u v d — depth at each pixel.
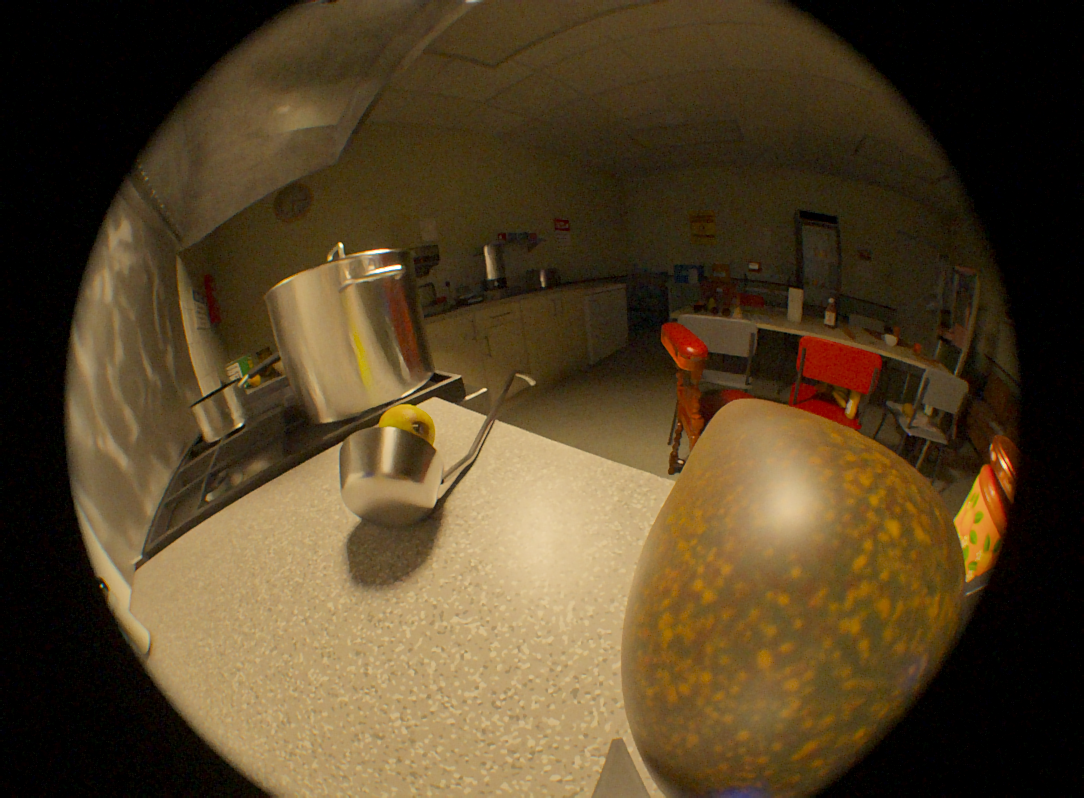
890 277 1.743
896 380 1.902
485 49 0.784
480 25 0.538
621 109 1.695
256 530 0.182
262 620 0.101
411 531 0.194
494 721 0.077
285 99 0.300
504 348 2.213
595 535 0.178
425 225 1.991
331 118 0.586
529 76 1.169
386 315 0.374
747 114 1.272
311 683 0.075
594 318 3.018
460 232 2.263
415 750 0.056
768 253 3.059
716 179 3.002
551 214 3.002
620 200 4.008
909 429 0.668
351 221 1.558
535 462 0.259
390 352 0.392
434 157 1.820
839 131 0.750
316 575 0.149
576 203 3.266
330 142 0.681
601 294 3.031
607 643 0.111
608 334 3.294
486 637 0.120
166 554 0.104
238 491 0.230
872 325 1.452
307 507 0.218
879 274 1.880
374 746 0.052
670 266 4.200
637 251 4.445
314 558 0.164
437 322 1.748
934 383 0.481
